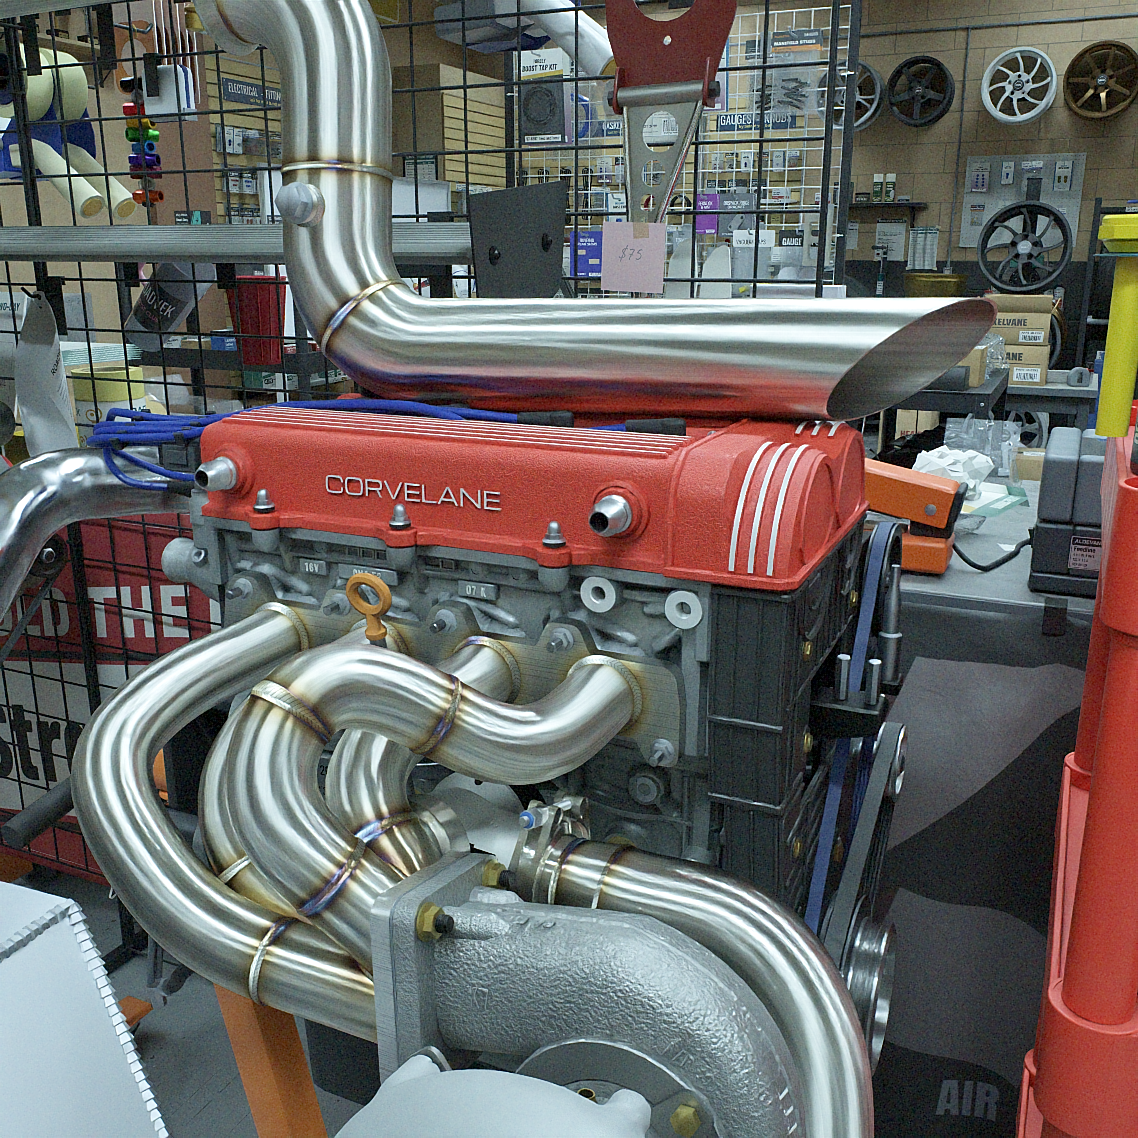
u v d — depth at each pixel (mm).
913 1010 1437
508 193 1205
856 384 843
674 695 716
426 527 780
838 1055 600
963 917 1386
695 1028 526
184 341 4363
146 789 681
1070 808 1043
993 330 4173
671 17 8476
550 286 1323
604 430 782
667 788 795
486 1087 428
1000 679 1290
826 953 620
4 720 2093
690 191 8724
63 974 553
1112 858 698
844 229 3089
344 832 599
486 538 757
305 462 812
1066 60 7465
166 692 727
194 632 1826
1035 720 1290
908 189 8075
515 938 570
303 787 582
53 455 1116
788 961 601
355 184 874
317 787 596
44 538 1091
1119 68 7351
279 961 617
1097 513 1253
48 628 1975
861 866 862
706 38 1187
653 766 716
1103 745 693
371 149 879
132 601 1865
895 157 8058
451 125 8383
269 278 1628
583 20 1388
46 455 1114
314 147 865
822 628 781
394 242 1318
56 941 558
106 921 2204
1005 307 4128
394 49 8317
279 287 1646
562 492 729
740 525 677
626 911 632
